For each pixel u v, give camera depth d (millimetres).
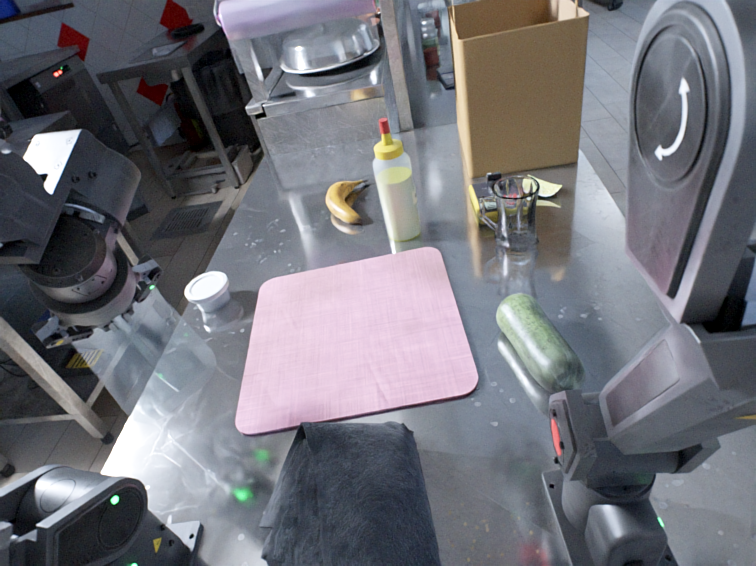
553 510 430
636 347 549
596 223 738
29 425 1861
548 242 725
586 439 298
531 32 750
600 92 3224
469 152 883
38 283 351
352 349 626
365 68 1185
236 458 538
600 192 800
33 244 316
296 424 552
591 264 670
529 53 770
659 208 140
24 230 307
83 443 1739
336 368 606
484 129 854
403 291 696
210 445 558
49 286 353
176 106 3657
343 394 573
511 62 780
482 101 822
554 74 789
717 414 175
